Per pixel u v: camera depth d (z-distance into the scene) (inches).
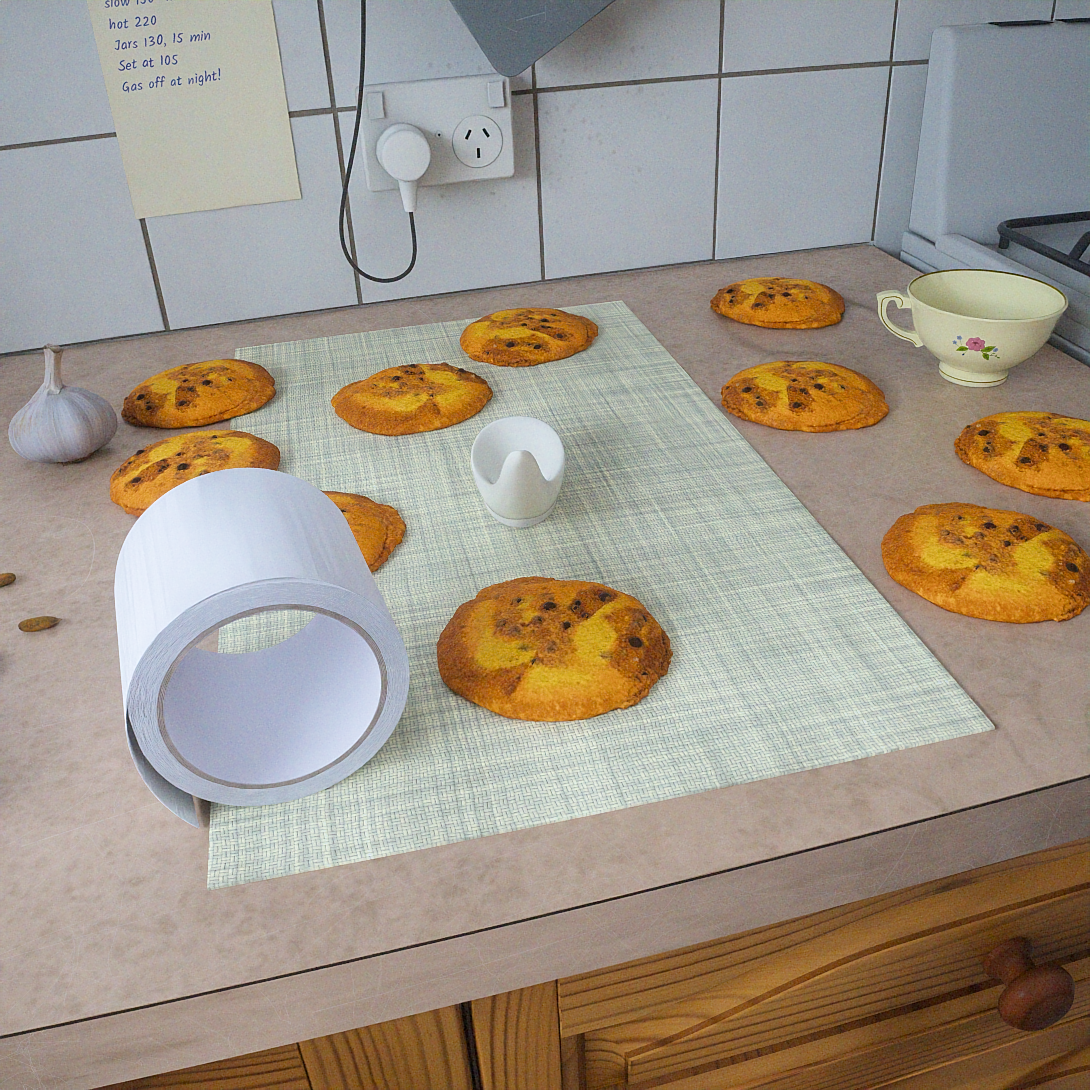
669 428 25.58
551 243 34.58
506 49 28.99
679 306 32.84
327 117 30.87
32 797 16.01
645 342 30.30
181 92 29.47
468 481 23.78
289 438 26.06
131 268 31.63
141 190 30.53
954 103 32.74
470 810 15.39
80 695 18.06
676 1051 17.63
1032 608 18.48
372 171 31.00
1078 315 28.69
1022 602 18.54
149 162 30.20
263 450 24.68
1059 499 22.12
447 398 26.51
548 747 16.43
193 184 30.82
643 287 34.48
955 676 17.47
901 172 36.36
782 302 31.28
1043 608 18.48
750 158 34.77
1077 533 20.98
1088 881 18.54
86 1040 12.98
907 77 34.64
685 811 15.25
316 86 30.34
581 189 33.91
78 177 29.95
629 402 26.92
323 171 31.63
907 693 17.10
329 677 16.93
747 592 19.69
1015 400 26.25
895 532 20.70
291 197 31.73
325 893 14.27
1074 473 22.22
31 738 17.16
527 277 34.99
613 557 20.90
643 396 27.20
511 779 15.88
